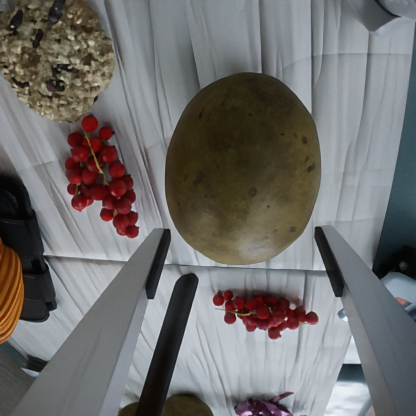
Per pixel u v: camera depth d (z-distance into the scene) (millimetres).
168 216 239
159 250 110
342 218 211
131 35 160
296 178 131
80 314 372
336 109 166
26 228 253
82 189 220
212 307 305
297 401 432
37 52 159
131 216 223
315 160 137
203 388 453
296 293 270
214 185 128
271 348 338
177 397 468
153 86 177
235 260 156
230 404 483
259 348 342
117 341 74
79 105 180
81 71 165
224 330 330
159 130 195
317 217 215
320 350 325
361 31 138
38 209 263
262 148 121
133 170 218
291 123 124
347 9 133
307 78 159
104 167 221
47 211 262
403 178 186
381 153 176
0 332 232
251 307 265
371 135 171
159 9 149
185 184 136
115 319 81
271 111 121
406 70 144
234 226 133
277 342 328
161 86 176
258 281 268
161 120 190
